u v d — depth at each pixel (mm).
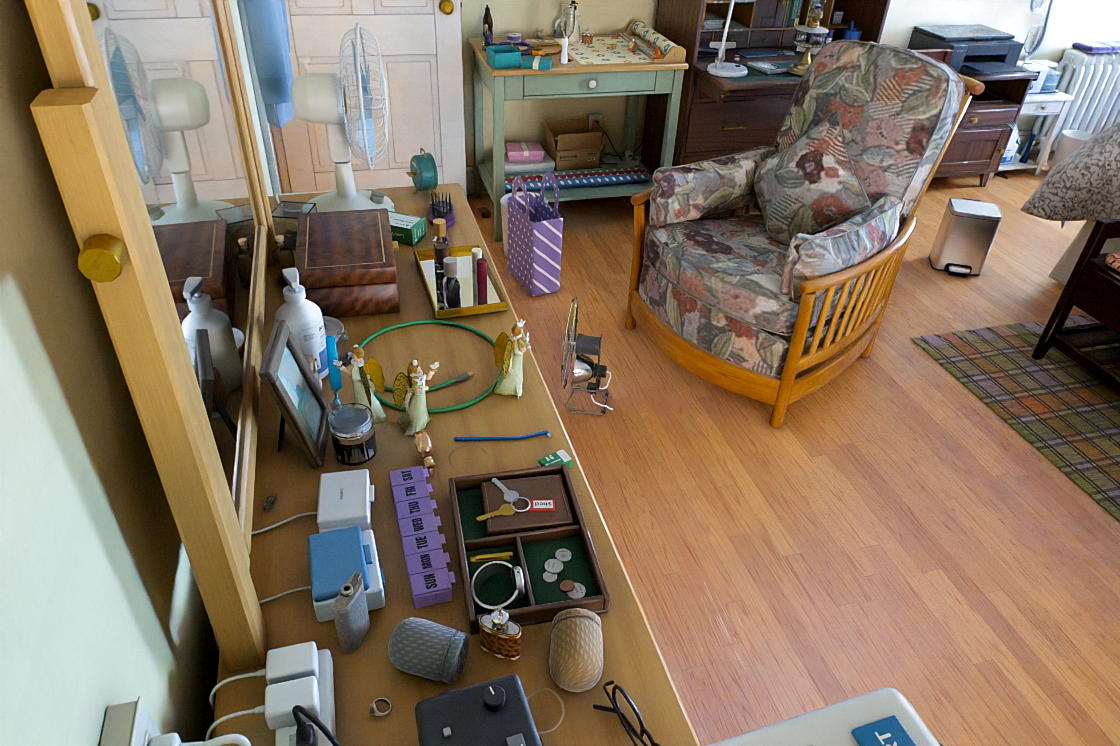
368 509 1015
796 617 1924
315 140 3418
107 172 532
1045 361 2886
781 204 2580
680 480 2305
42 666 528
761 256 2490
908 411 2620
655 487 2276
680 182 2576
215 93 1145
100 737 610
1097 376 2661
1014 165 4427
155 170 717
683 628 1885
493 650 881
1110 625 1941
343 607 838
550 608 911
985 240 3334
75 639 587
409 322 1437
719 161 2739
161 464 676
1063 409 2650
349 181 1752
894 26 4060
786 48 3643
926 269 3467
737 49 3590
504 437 1187
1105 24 4407
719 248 2504
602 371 2492
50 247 638
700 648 1842
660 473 2326
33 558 536
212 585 773
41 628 534
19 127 607
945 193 4198
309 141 3414
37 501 553
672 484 2289
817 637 1879
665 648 1838
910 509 2244
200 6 1111
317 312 1238
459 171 3648
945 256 3417
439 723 752
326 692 810
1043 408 2650
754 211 3907
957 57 3804
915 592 2001
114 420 739
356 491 1037
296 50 3184
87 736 586
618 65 3206
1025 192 4255
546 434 1201
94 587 637
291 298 1206
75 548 609
